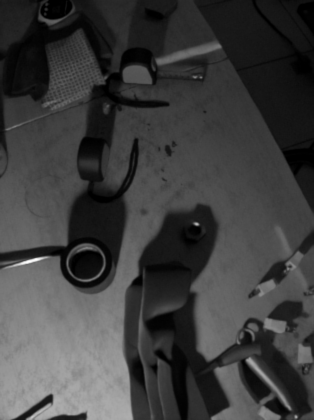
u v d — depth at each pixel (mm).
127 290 623
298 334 635
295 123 1753
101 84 782
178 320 649
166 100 776
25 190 726
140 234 695
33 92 783
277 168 726
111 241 693
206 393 611
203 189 717
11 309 660
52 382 622
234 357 608
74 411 607
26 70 778
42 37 795
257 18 1952
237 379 616
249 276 667
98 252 663
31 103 784
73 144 752
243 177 722
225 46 1895
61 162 741
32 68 769
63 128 763
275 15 1958
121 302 660
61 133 760
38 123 769
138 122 762
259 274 668
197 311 652
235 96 776
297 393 605
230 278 667
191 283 667
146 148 745
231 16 1958
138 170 732
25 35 842
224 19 1951
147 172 730
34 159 745
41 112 776
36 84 754
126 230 698
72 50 788
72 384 621
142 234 695
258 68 1850
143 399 592
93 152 673
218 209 705
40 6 844
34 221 707
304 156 1671
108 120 751
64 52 787
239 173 725
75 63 778
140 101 774
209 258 679
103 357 633
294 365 619
